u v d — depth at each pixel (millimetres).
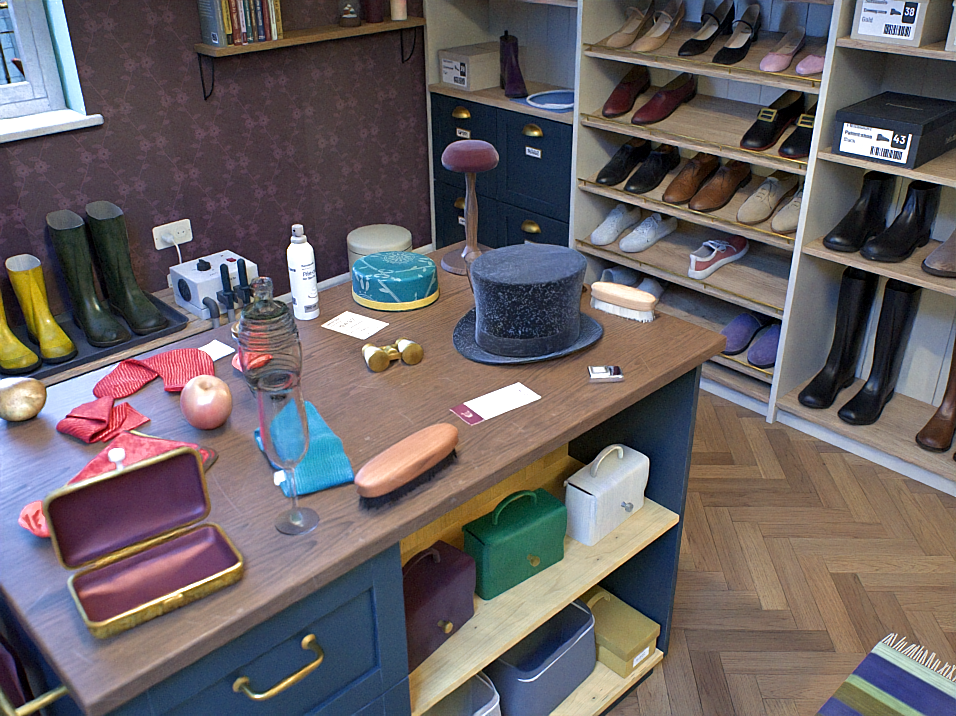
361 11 3471
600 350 1636
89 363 2789
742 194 3091
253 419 1447
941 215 2771
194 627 1055
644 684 2112
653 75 3349
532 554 1687
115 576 1124
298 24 3307
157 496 1153
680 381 1757
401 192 3914
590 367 1549
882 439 2823
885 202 2787
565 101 3440
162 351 1652
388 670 1335
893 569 2441
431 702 1479
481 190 3734
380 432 1410
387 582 1264
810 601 2340
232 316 3029
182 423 1439
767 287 3045
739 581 2408
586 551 1785
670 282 3541
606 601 2093
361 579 1224
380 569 1244
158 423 1440
